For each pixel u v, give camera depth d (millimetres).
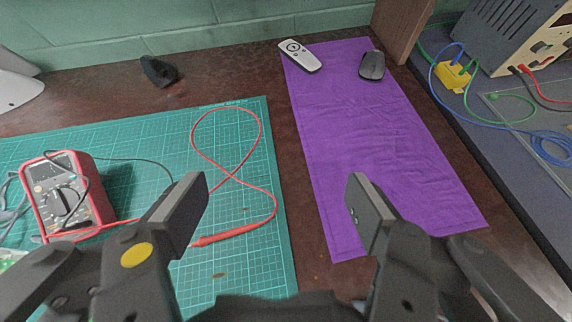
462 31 476
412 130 378
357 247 284
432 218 299
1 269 262
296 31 546
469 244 63
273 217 306
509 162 341
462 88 429
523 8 361
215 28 499
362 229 90
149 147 378
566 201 306
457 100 413
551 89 416
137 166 358
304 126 392
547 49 389
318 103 420
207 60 506
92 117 424
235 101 429
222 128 394
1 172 362
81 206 278
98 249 62
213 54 517
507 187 321
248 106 420
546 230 287
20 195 338
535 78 436
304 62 456
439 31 533
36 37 445
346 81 450
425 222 297
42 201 272
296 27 536
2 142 396
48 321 56
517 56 390
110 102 444
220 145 374
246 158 356
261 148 368
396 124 387
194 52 524
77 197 277
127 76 486
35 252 53
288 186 333
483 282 54
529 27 357
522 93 413
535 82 395
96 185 295
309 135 381
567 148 348
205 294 261
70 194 276
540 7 339
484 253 62
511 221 294
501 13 394
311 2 490
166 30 483
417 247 63
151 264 53
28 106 447
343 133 380
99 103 444
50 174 278
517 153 349
